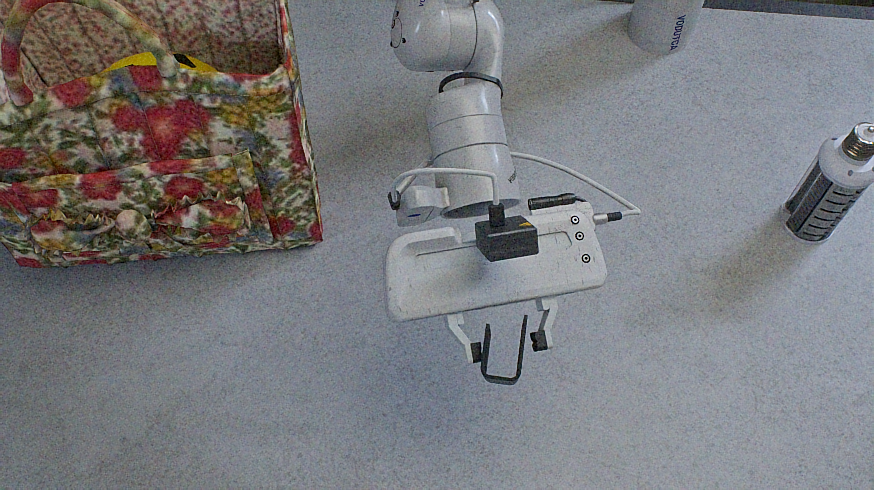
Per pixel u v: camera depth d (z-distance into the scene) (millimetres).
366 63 1150
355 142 1077
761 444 870
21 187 803
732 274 977
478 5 737
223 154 824
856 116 1103
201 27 1005
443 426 879
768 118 1101
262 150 835
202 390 899
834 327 941
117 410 887
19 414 884
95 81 759
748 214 1021
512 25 1190
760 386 903
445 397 896
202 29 1007
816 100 1118
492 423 881
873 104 1114
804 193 980
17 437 871
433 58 730
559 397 896
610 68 1147
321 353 922
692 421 882
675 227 1011
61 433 873
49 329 936
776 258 988
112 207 851
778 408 890
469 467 856
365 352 923
